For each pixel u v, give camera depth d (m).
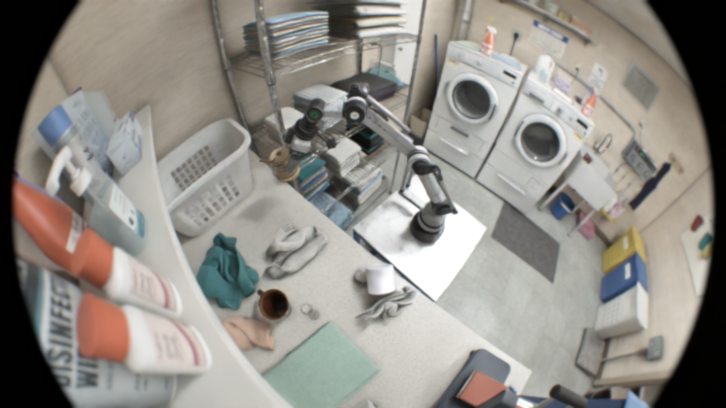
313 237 0.753
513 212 1.965
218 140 0.836
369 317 0.575
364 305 0.638
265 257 0.711
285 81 0.997
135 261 0.116
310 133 0.562
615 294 1.079
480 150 1.914
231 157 0.640
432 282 0.846
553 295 1.433
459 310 1.435
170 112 0.602
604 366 0.751
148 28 0.287
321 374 0.490
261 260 0.703
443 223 0.893
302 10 0.748
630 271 0.938
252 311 0.598
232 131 0.800
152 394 0.070
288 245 0.657
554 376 0.966
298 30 0.558
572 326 1.212
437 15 1.494
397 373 0.514
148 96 0.470
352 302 0.642
